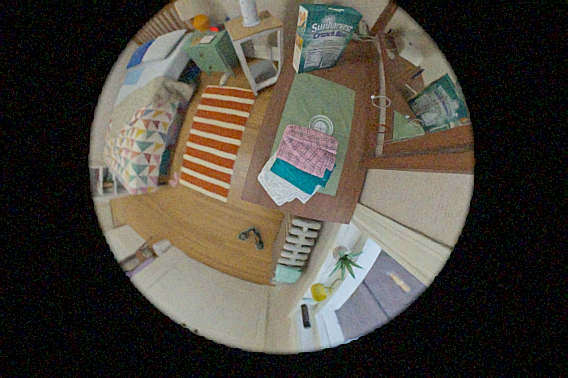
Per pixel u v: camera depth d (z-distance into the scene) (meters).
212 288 0.954
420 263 0.128
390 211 0.327
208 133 1.319
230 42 0.888
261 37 1.010
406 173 0.302
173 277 0.806
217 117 1.322
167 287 0.623
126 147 0.705
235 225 1.304
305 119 0.482
